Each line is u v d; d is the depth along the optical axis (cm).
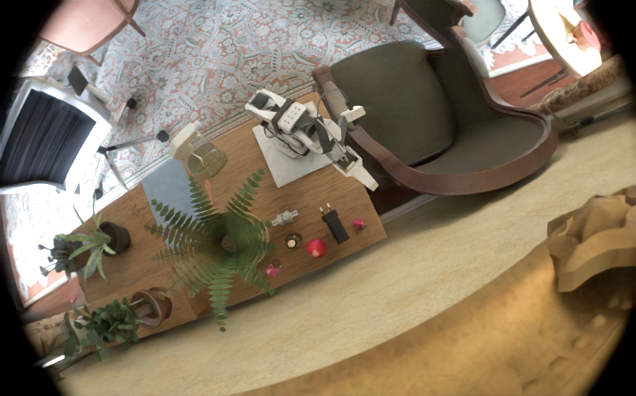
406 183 69.5
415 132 110.4
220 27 158.5
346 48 157.1
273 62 156.5
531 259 13.4
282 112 51.8
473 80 97.0
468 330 12.1
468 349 11.5
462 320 12.6
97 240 64.3
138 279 74.2
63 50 157.0
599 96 51.4
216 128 153.9
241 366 33.2
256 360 33.8
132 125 154.3
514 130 75.8
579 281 9.4
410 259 51.3
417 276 40.5
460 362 11.2
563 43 97.6
